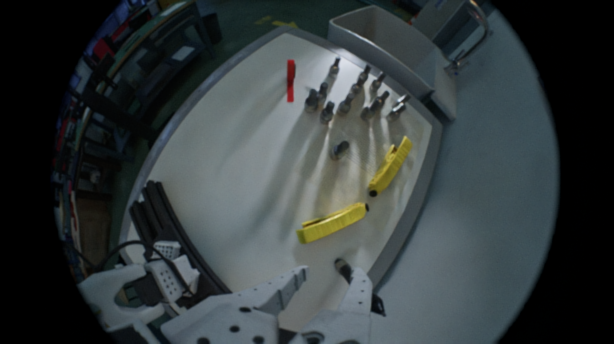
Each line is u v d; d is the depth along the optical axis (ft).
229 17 4.526
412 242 0.919
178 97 3.624
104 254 1.856
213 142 0.874
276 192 0.868
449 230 0.659
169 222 0.665
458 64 0.900
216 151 0.868
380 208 0.911
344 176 0.919
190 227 0.777
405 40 1.628
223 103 0.921
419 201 0.951
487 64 0.505
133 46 0.999
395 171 0.823
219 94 0.929
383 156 0.968
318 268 0.821
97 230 1.642
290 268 0.806
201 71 3.844
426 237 0.819
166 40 1.842
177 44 3.535
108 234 2.347
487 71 0.532
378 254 0.865
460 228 0.580
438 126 1.096
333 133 0.956
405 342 0.355
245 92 0.948
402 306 0.592
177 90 3.659
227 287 0.733
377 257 0.861
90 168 1.881
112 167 2.485
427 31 2.866
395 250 0.879
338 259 0.818
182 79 3.739
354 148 0.954
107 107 0.938
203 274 0.610
